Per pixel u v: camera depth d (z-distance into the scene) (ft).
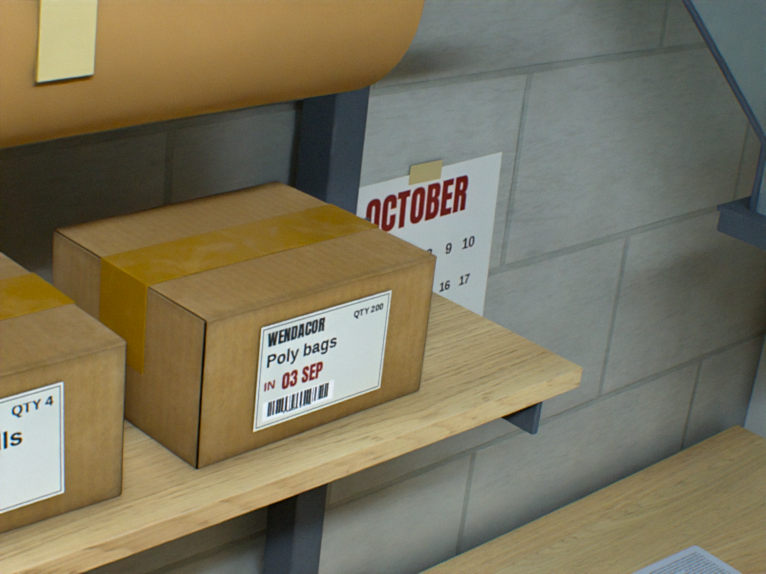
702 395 6.064
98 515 2.716
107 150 3.549
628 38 4.831
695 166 5.394
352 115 3.799
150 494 2.805
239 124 3.812
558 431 5.389
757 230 4.224
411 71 4.181
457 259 4.619
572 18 4.592
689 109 5.233
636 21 4.829
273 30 2.448
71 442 2.653
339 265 3.085
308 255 3.117
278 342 2.931
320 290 2.969
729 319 5.992
